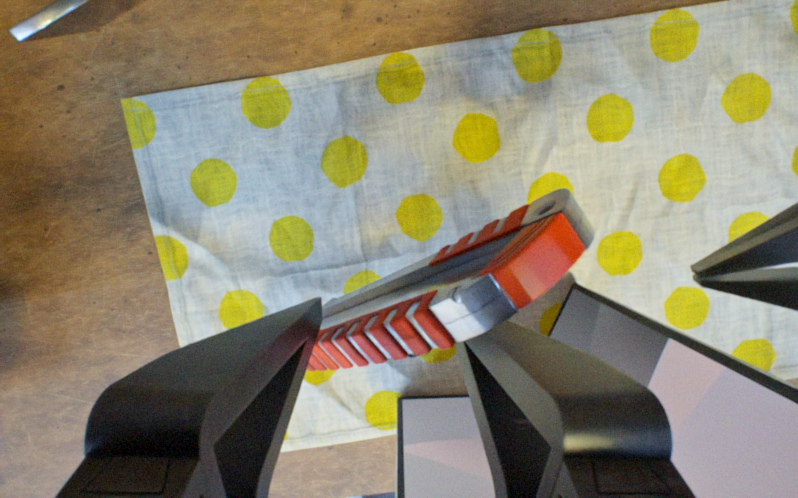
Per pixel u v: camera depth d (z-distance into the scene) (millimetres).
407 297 135
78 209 218
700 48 205
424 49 205
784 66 206
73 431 236
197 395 70
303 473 240
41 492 242
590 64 206
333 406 233
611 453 69
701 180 214
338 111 209
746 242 90
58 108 210
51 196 217
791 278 83
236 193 215
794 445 93
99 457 67
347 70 206
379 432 235
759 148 211
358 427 235
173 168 213
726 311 225
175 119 210
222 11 203
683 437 121
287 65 207
